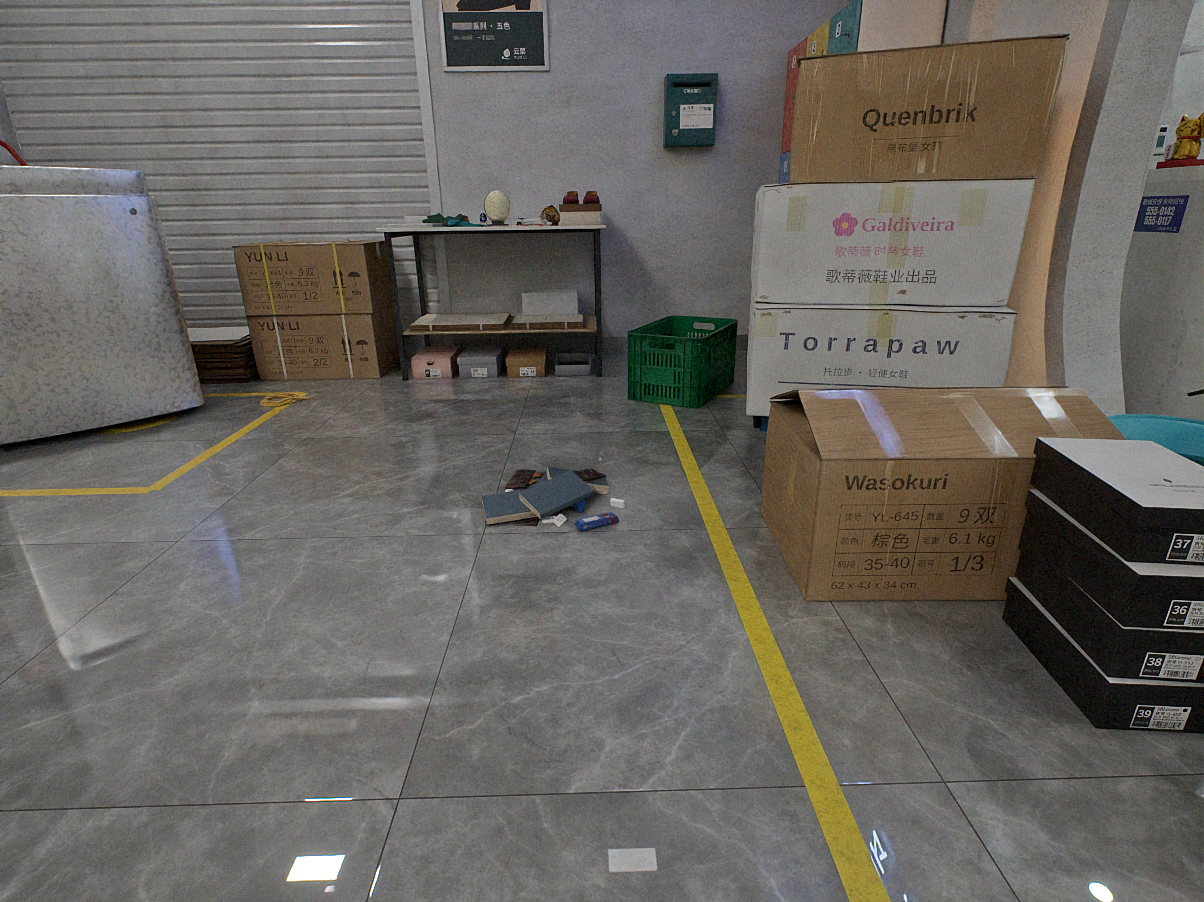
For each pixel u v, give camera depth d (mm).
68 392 2348
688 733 1018
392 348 3480
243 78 3228
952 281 1709
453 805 900
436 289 3616
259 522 1743
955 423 1307
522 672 1159
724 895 776
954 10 2380
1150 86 1721
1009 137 1626
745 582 1428
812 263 1765
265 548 1605
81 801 914
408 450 2260
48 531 1709
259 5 3121
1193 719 995
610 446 2271
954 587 1339
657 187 3456
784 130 3307
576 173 3422
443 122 3321
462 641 1245
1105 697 989
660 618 1307
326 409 2754
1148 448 1139
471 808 895
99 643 1254
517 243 3540
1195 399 1866
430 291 3615
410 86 3255
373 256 3173
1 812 899
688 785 926
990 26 2292
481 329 3188
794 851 828
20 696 1118
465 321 3257
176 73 3210
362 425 2537
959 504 1272
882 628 1266
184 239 3485
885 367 1757
